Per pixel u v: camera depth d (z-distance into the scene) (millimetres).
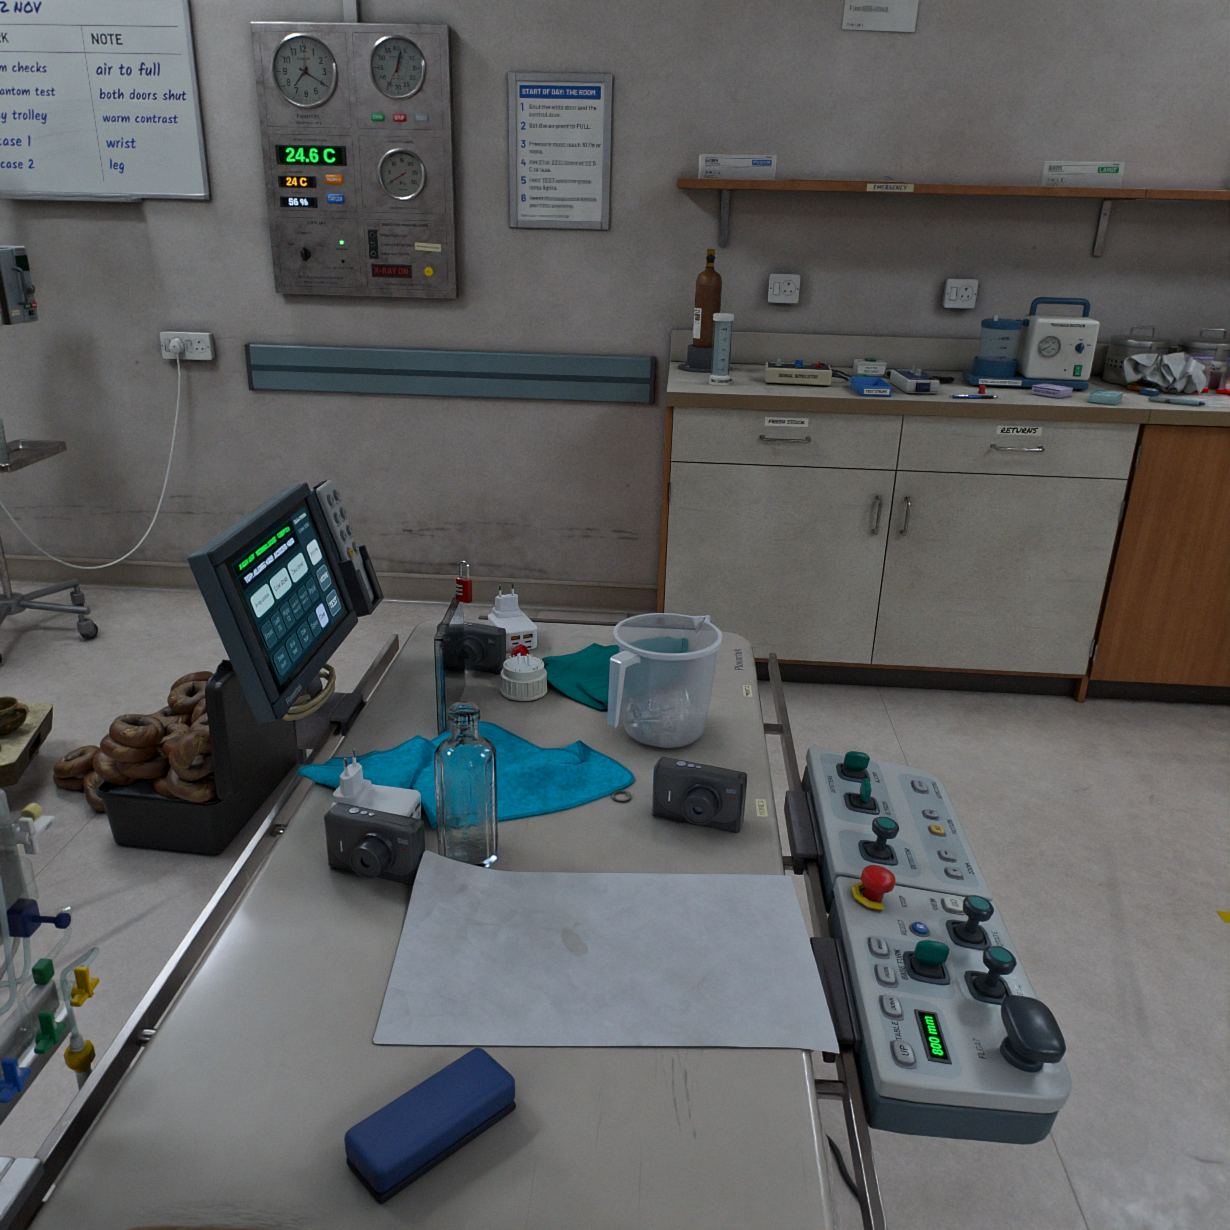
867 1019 793
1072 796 2642
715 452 2927
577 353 3428
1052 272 3226
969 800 2613
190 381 3563
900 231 3215
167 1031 778
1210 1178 1604
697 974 846
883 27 3011
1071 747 2883
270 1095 725
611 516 3628
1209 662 3048
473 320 3414
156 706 2990
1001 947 839
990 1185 1584
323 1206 647
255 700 1149
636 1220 643
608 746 1199
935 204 3179
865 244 3237
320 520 1369
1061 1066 774
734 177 2979
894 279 3269
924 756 2817
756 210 3224
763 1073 753
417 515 3681
